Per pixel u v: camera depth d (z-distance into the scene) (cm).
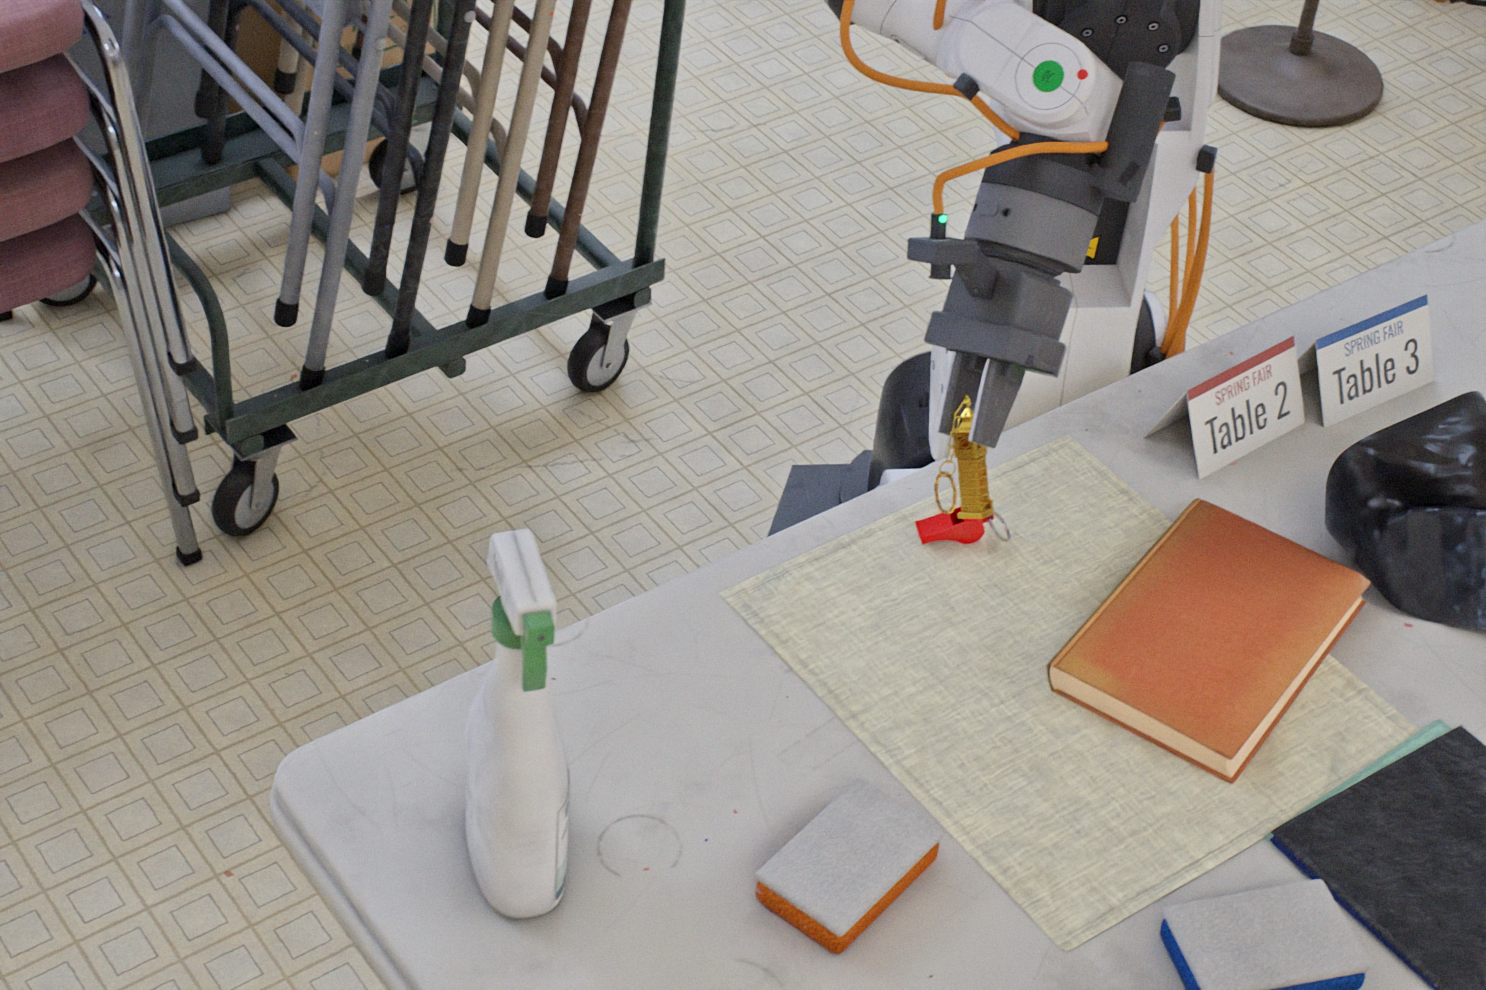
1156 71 181.7
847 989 159.4
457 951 159.9
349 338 321.7
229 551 291.0
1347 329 203.1
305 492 299.3
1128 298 216.3
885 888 162.0
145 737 269.0
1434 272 221.0
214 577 287.7
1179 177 208.8
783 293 334.0
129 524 293.6
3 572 286.6
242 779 265.3
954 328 184.8
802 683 179.2
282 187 320.5
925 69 377.6
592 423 311.7
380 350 295.9
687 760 173.1
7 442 303.1
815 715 176.9
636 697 177.2
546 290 303.7
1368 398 205.9
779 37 382.2
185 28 318.8
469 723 159.7
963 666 181.2
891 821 166.2
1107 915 164.9
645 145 358.4
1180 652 179.8
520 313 297.8
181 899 253.2
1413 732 179.0
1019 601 186.6
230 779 265.2
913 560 189.3
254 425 282.7
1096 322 216.6
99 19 246.4
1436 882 168.1
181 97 325.0
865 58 379.0
